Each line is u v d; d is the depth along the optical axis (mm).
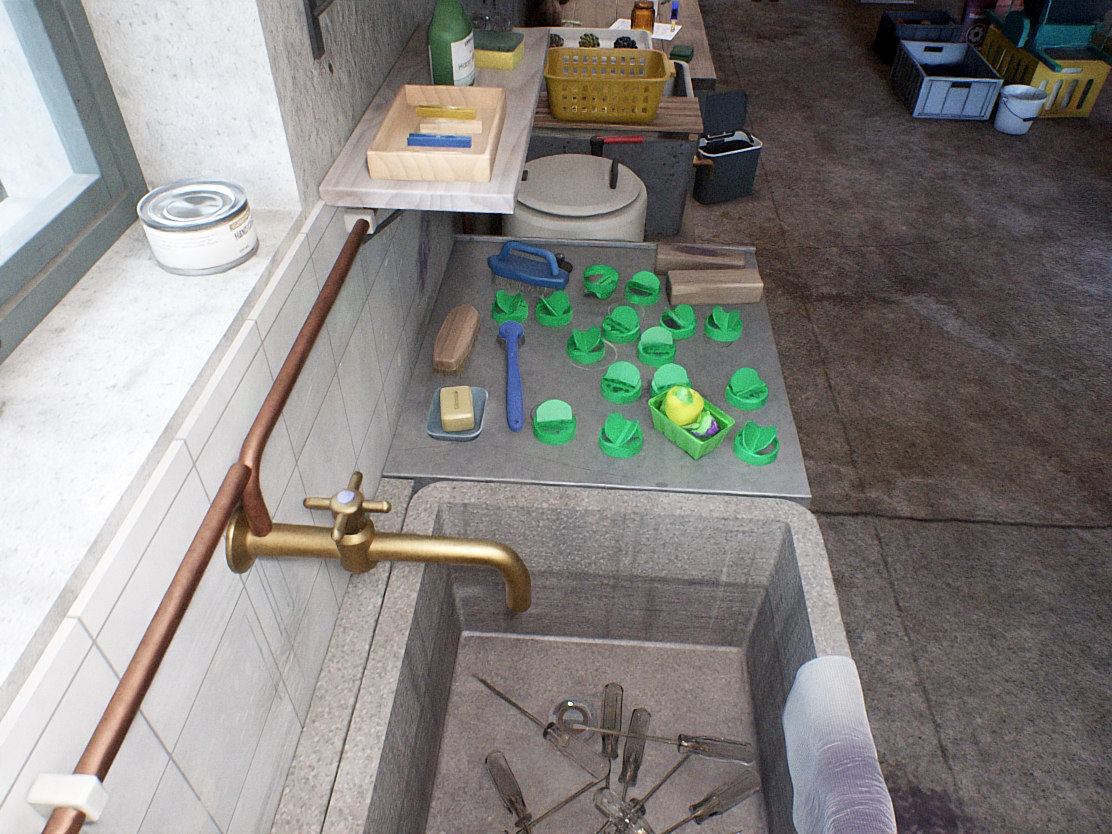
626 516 1103
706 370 1329
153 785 562
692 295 1454
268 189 795
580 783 1118
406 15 1192
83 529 497
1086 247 3360
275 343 737
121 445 552
